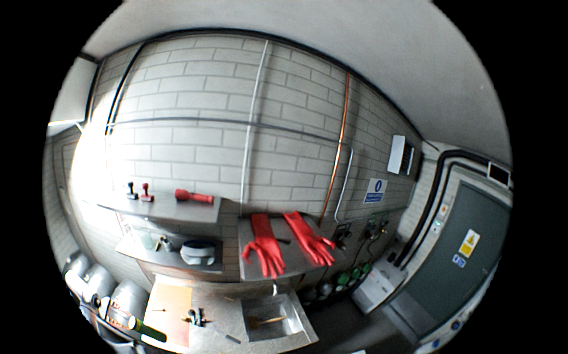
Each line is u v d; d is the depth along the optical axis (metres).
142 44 0.172
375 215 0.945
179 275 0.621
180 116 0.413
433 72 0.178
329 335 0.807
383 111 0.691
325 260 0.410
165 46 0.256
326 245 0.493
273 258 0.388
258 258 0.391
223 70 0.403
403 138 0.703
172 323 0.316
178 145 0.446
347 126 0.639
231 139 0.507
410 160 0.803
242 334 0.423
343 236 0.833
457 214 0.533
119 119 0.289
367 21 0.164
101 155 0.279
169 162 0.451
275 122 0.535
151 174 0.433
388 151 0.811
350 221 0.831
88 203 0.258
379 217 1.037
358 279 1.152
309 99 0.541
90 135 0.199
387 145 0.789
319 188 0.700
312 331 0.475
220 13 0.210
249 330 0.542
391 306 0.964
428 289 0.561
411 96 0.473
